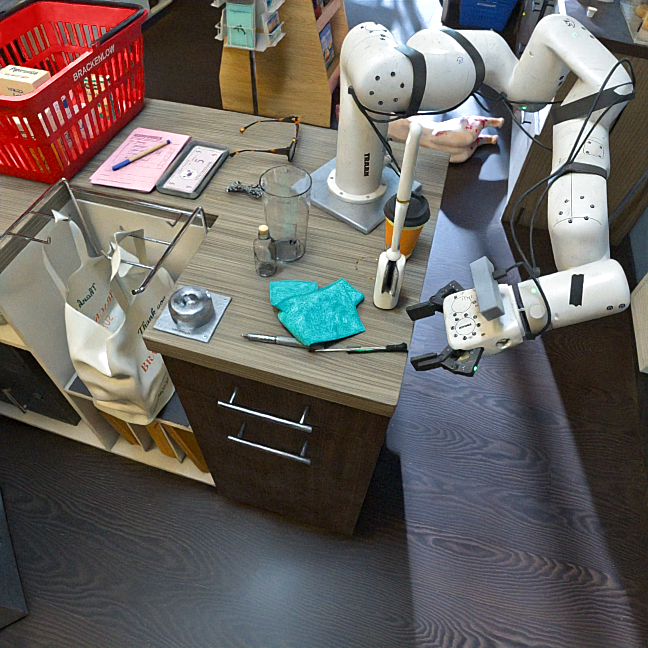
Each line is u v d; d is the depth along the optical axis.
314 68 2.620
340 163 0.949
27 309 1.004
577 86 0.727
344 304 0.807
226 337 0.786
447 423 1.717
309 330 0.756
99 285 1.076
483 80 0.786
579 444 1.679
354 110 0.848
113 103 1.145
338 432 0.878
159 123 1.173
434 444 1.667
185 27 3.754
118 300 0.881
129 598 1.345
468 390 1.802
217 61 3.385
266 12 2.111
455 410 1.750
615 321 2.030
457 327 0.694
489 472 1.610
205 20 3.849
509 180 2.420
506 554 1.450
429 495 1.558
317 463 1.021
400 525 1.498
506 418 1.735
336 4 2.722
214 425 1.023
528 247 2.292
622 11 1.865
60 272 1.077
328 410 0.823
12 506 1.486
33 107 0.850
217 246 0.914
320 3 2.651
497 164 2.705
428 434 1.689
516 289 2.123
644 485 1.590
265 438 0.997
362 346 0.784
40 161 0.955
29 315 1.014
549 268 2.210
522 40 3.182
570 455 1.653
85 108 0.990
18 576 1.344
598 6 1.892
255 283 0.859
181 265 1.121
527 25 3.089
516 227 2.378
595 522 1.513
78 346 0.945
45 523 1.460
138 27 1.066
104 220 1.074
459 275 2.163
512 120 2.807
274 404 0.864
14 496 1.505
